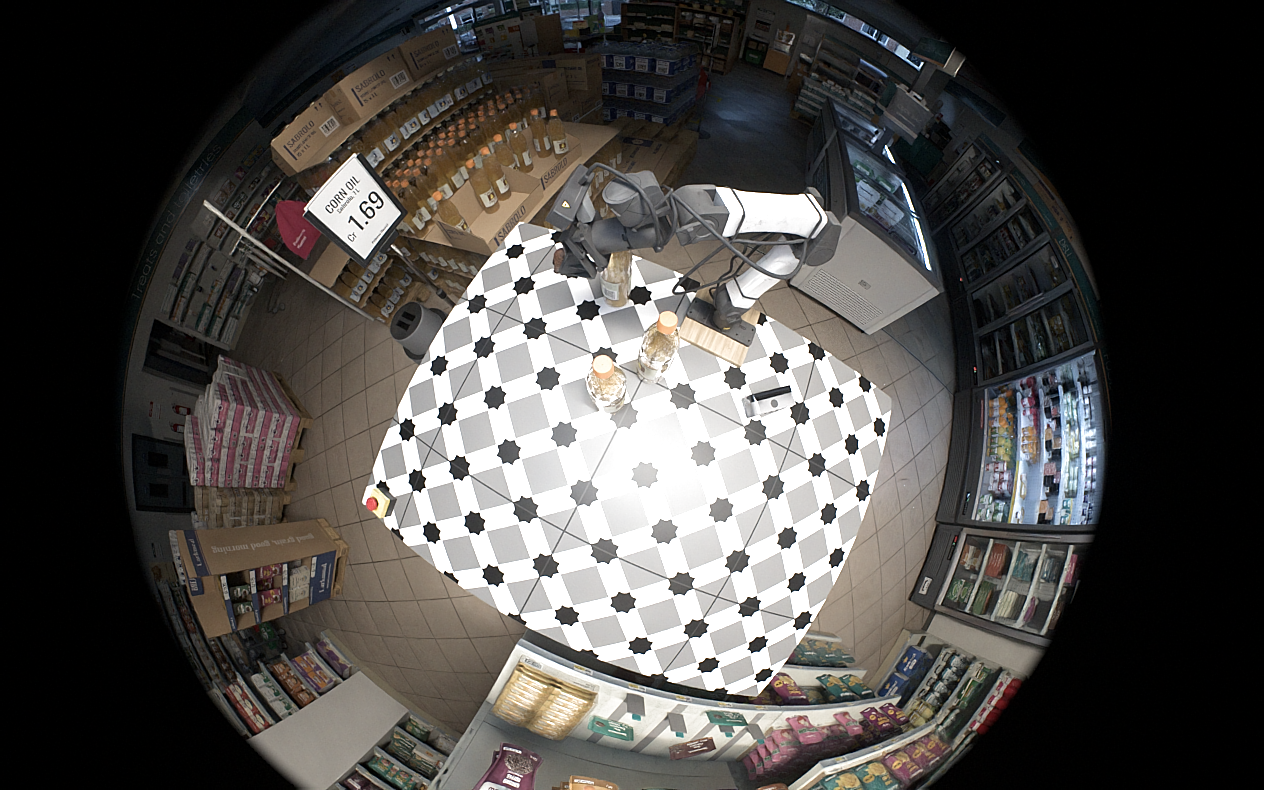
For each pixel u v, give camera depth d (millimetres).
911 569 1321
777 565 638
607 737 559
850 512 651
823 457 687
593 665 940
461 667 1341
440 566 662
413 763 639
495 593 648
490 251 982
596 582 651
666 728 562
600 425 724
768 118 2342
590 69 1199
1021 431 699
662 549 663
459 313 801
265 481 1245
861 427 696
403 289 1717
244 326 2107
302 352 1859
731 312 616
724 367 742
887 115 677
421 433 735
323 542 1318
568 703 530
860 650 1218
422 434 734
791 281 1669
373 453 1647
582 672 634
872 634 1239
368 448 1654
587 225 372
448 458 720
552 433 724
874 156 1114
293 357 1862
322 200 372
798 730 436
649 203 284
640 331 767
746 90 2585
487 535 679
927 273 870
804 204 308
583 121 1643
